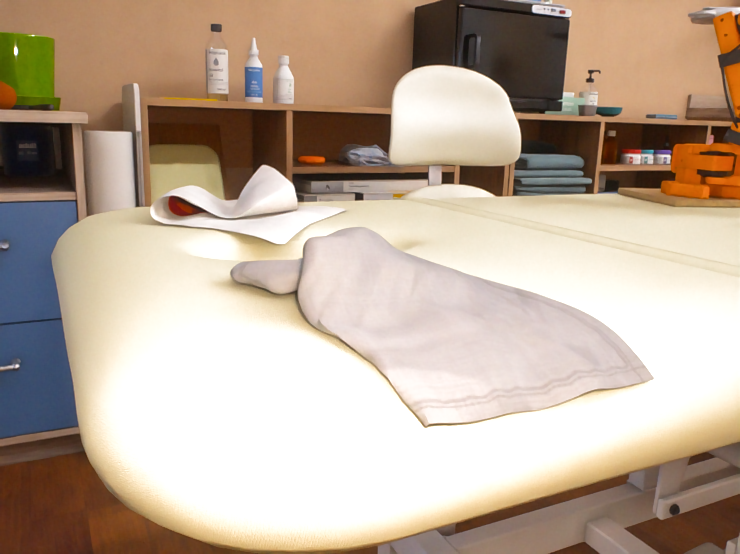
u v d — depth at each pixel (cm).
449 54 214.0
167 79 201.8
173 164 194.8
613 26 274.3
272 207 66.7
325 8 218.9
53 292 140.2
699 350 35.7
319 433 26.3
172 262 46.2
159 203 63.4
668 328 36.6
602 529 94.4
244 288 39.8
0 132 166.0
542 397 30.1
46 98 162.0
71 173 150.0
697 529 130.2
